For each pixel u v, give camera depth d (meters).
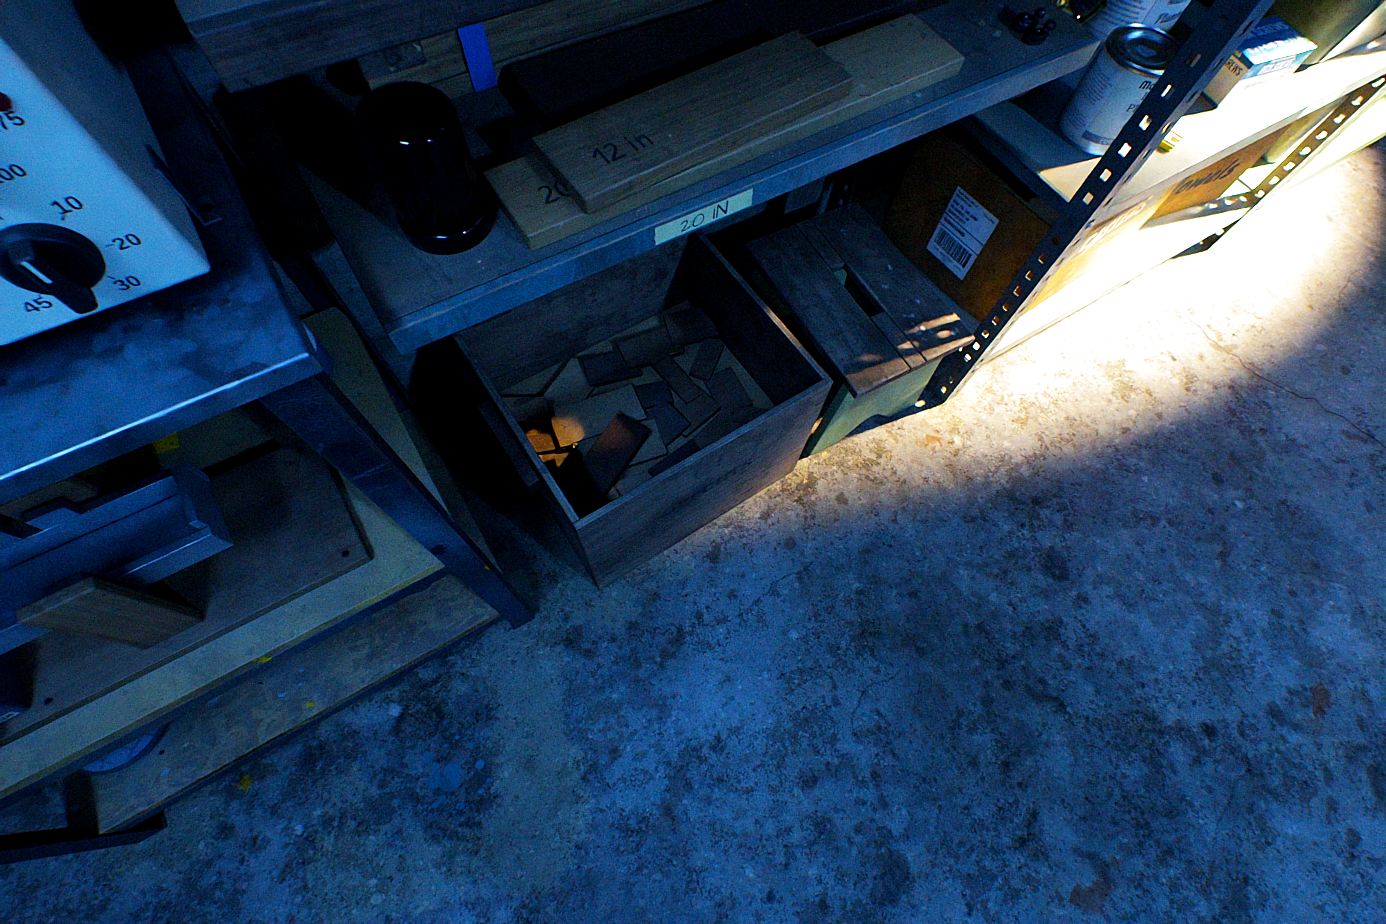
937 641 1.137
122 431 0.354
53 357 0.369
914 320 1.090
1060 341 1.433
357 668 0.947
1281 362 1.447
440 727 1.030
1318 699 1.136
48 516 0.587
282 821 0.963
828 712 1.076
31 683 0.645
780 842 0.992
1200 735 1.097
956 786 1.041
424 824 0.973
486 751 1.020
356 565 0.722
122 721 0.650
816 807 1.015
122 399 0.361
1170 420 1.363
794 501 1.232
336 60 0.337
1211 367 1.429
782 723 1.064
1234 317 1.494
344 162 0.580
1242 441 1.352
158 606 0.618
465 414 1.256
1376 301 1.543
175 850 0.940
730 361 1.176
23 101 0.275
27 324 0.347
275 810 0.969
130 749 0.863
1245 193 1.466
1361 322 1.512
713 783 1.021
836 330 1.071
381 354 1.010
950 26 0.722
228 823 0.958
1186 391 1.397
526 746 1.026
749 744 1.048
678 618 1.125
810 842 0.995
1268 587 1.218
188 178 0.431
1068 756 1.070
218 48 0.306
